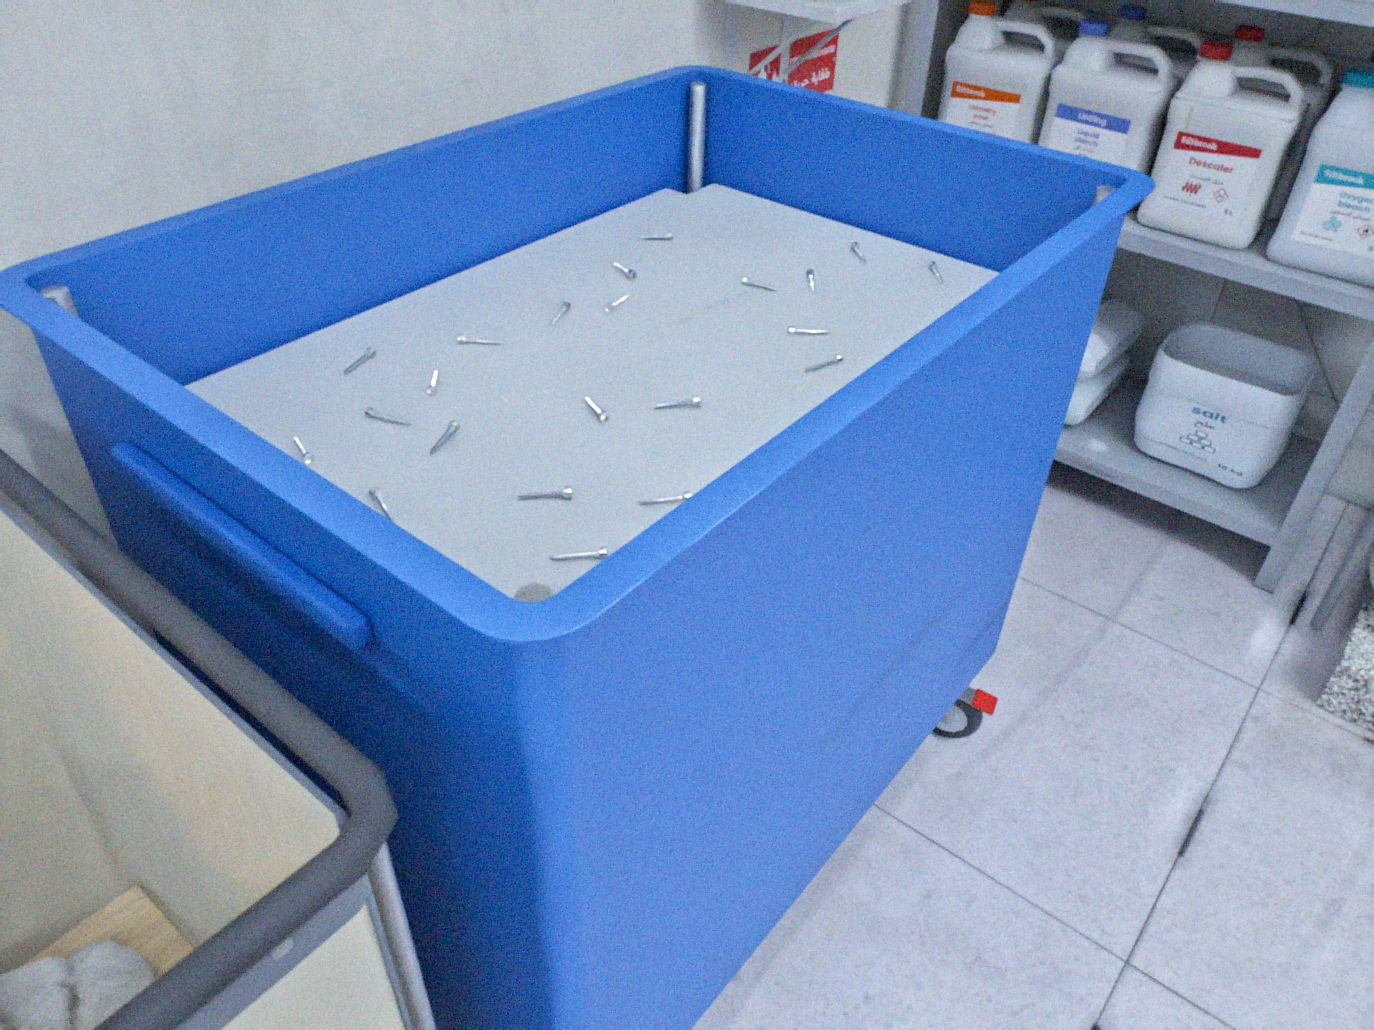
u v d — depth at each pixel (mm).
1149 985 1245
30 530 668
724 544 641
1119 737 1556
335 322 1057
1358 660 1561
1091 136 1702
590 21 1233
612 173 1297
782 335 1056
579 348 1022
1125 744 1546
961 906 1324
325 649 718
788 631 790
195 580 843
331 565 639
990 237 1191
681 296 1121
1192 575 1865
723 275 1167
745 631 724
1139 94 1620
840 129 1249
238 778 603
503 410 926
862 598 898
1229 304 2036
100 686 749
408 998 633
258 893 748
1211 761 1524
